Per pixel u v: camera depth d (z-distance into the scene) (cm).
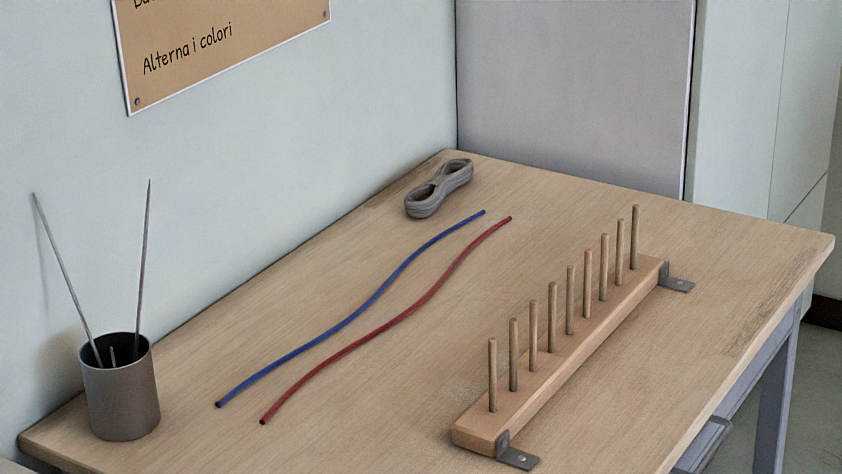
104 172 160.3
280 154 190.4
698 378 163.9
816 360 301.5
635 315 177.9
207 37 170.0
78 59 152.4
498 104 226.3
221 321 179.9
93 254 162.0
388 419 158.1
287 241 196.9
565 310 179.7
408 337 174.7
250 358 171.3
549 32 214.7
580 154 221.3
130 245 167.4
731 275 187.0
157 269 172.9
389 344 173.3
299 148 194.0
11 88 144.9
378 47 206.0
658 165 213.8
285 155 191.5
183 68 167.4
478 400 155.8
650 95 209.3
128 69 159.0
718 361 167.2
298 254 196.8
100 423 155.0
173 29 164.2
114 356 159.4
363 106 206.2
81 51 152.5
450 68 226.8
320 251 197.4
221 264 184.4
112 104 158.8
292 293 186.3
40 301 156.1
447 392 162.8
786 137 253.8
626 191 212.8
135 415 154.6
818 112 270.4
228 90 177.0
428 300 183.3
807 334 311.6
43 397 160.2
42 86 148.7
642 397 160.6
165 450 153.9
